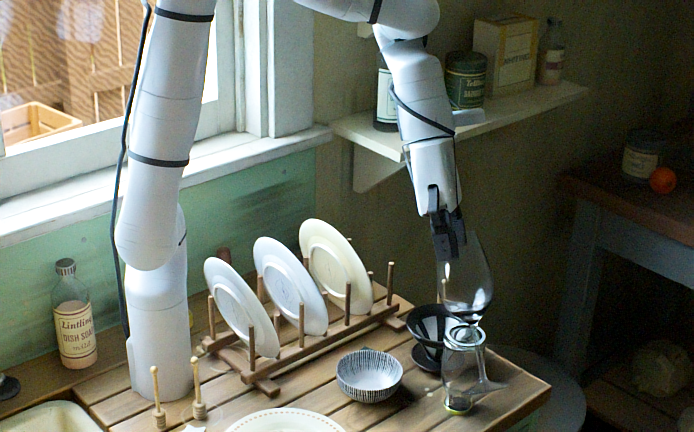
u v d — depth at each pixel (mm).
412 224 2060
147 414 1358
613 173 2231
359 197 1902
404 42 1260
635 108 2586
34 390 1396
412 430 1345
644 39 2481
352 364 1449
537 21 1881
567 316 2392
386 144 1658
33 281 1415
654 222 2048
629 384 2563
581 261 2301
